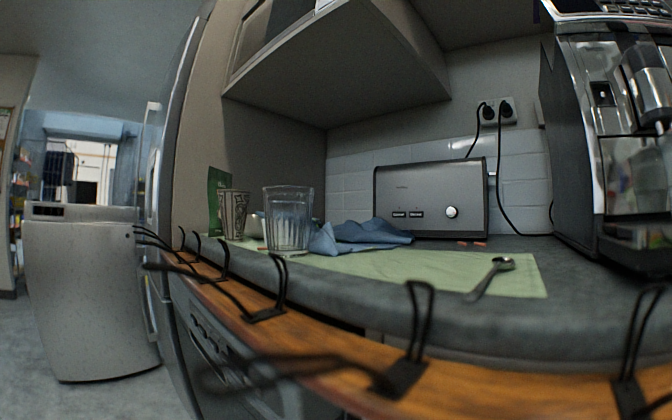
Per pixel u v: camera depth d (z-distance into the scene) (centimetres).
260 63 53.1
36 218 45.4
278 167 87.0
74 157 157.7
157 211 56.6
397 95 72.3
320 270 26.6
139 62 161.6
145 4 96.6
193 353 40.7
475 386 9.9
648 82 9.1
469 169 49.5
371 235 49.1
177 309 48.0
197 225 62.6
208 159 66.0
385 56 51.7
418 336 14.9
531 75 53.9
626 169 14.6
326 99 76.3
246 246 42.1
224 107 69.7
